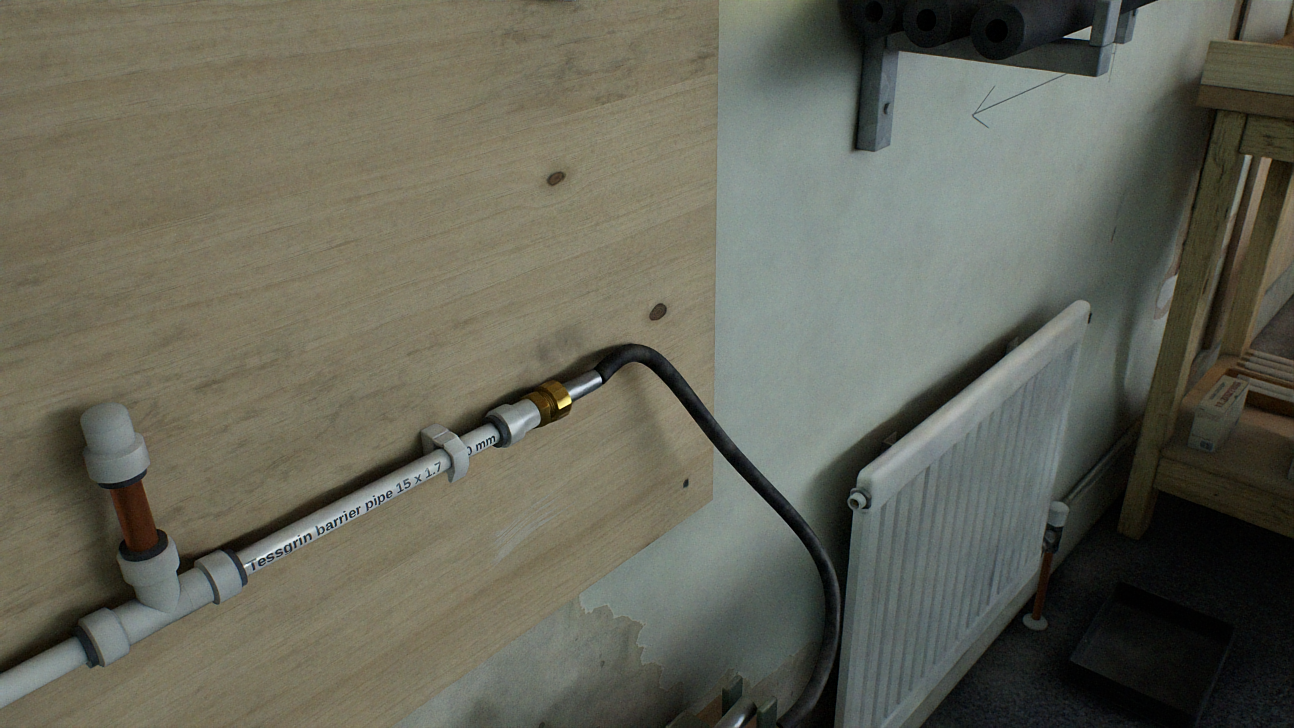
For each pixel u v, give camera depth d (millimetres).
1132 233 1763
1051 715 1685
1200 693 1715
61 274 480
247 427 578
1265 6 1943
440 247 640
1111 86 1472
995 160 1256
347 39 550
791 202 950
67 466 509
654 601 986
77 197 475
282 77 530
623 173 743
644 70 726
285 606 636
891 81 973
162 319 522
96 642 513
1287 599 1915
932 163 1135
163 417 539
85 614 540
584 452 808
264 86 524
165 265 515
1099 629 1851
